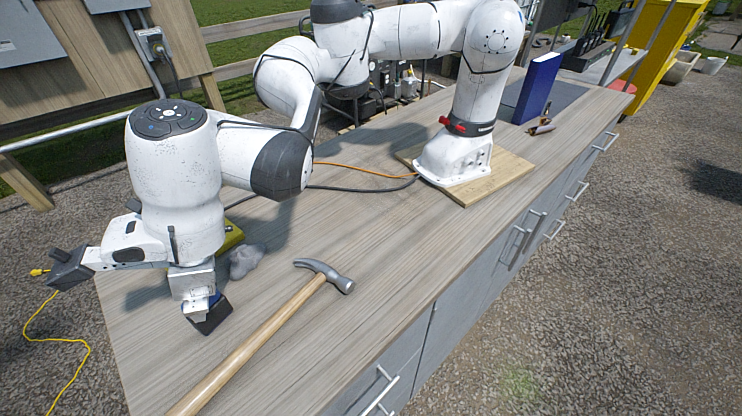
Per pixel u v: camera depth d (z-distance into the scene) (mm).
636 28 2480
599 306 1481
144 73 2074
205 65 2305
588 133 978
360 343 486
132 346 489
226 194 777
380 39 648
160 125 281
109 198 2177
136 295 559
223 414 416
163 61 2013
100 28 1820
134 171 293
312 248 637
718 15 6542
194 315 426
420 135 986
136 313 532
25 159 2565
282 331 504
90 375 1284
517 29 524
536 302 1504
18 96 1725
